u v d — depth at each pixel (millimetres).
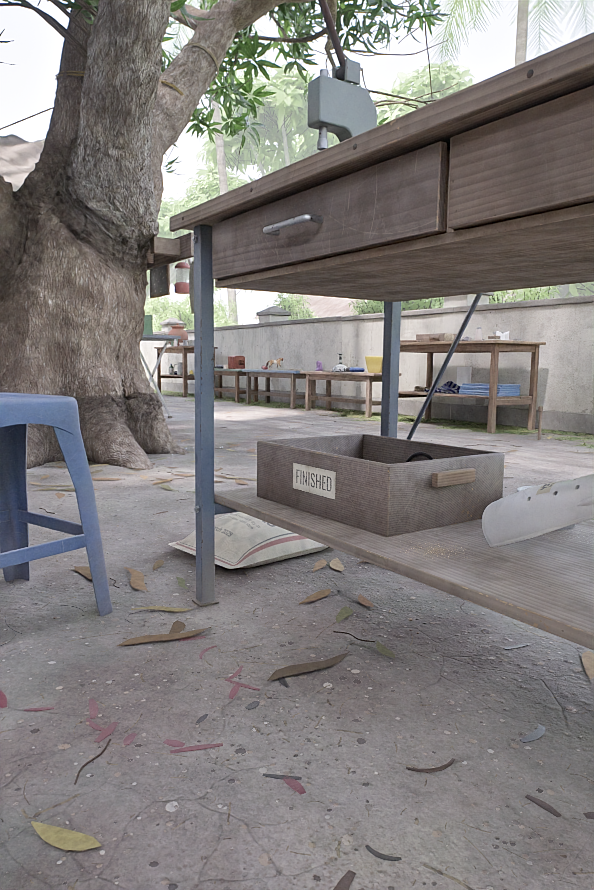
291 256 1058
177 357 11628
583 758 894
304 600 1465
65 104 3583
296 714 997
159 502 2490
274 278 1158
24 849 715
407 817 773
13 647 1218
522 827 759
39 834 732
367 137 851
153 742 919
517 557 984
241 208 1199
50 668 1137
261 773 853
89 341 3504
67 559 1760
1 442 1503
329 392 7578
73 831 737
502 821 768
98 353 3509
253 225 1150
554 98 690
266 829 750
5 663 1154
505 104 708
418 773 857
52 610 1401
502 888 670
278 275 1118
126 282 3644
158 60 3027
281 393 8137
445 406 6443
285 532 1765
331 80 1243
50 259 3431
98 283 3494
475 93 705
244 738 932
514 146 700
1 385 3424
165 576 1631
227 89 10055
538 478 3131
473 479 1180
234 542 1709
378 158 899
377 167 879
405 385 6901
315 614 1396
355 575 1657
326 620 1365
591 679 1121
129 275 3676
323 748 910
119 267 3625
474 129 743
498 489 1248
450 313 6323
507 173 709
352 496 1153
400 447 1458
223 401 9053
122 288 3611
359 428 5467
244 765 869
